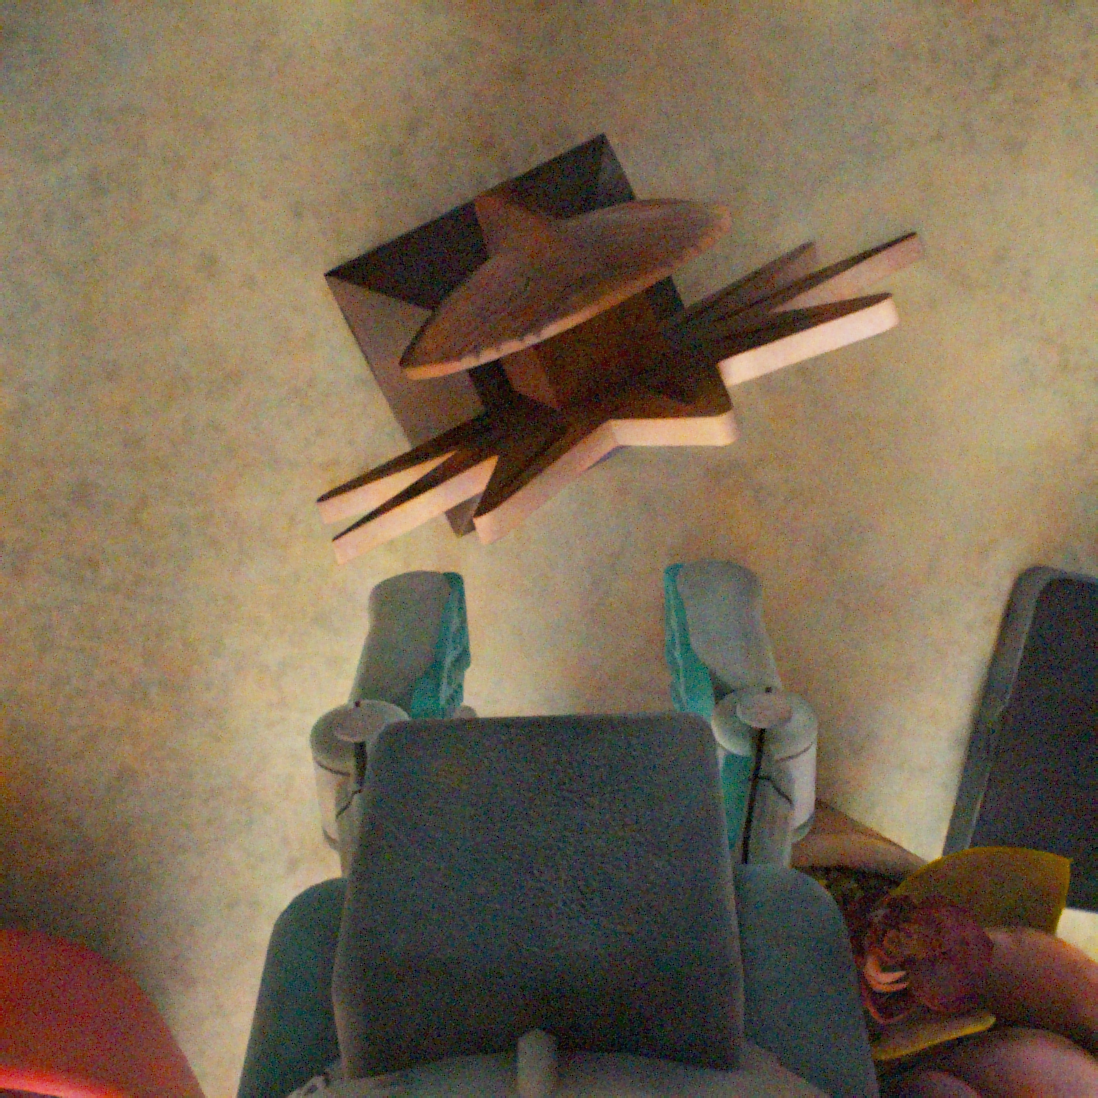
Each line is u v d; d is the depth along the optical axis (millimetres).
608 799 153
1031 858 349
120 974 382
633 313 336
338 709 224
